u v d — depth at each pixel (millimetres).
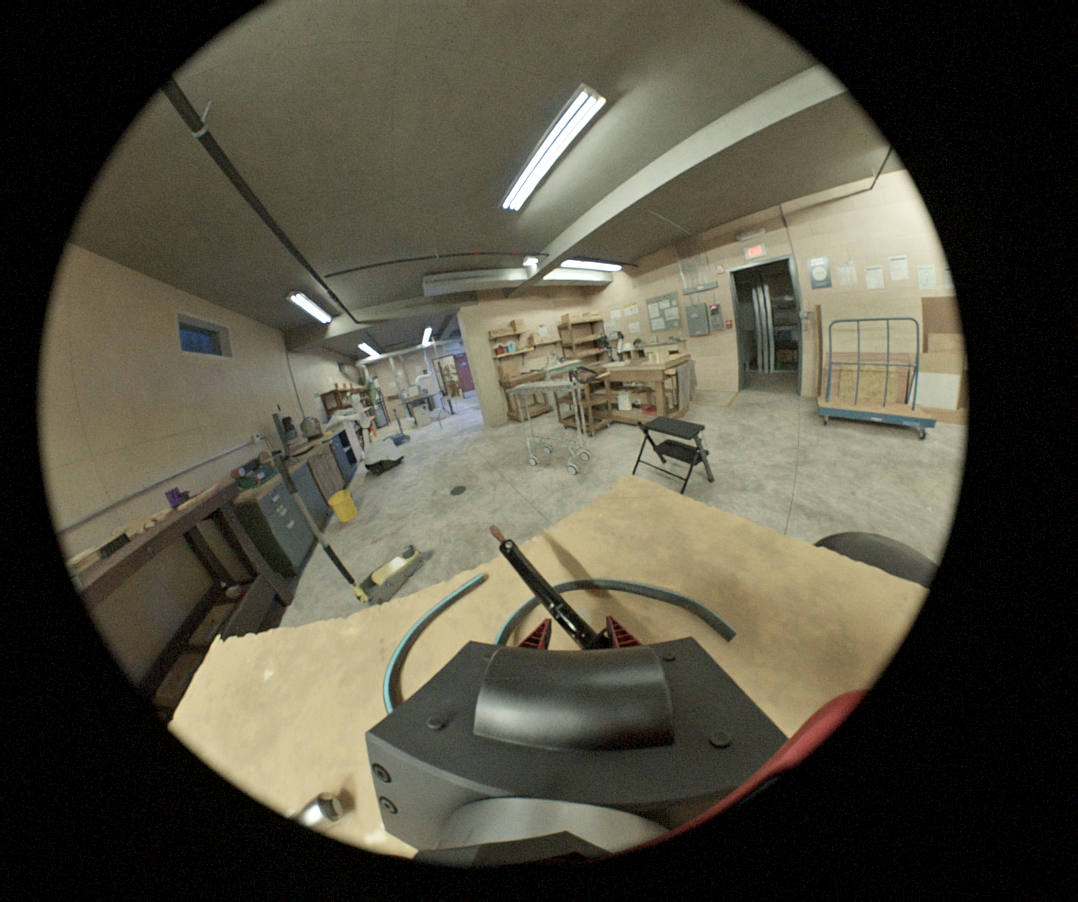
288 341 2742
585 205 1809
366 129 614
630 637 95
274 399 2208
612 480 1776
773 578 122
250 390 1740
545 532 359
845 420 896
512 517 1663
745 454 1358
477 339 4084
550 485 1980
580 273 3880
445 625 214
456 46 304
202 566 596
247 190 471
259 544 1026
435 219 1675
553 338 4726
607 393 2752
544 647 111
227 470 1169
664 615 159
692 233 2365
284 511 1280
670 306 3343
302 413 2909
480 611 231
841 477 583
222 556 797
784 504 762
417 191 1253
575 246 2383
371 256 1919
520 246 2622
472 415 5866
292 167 613
